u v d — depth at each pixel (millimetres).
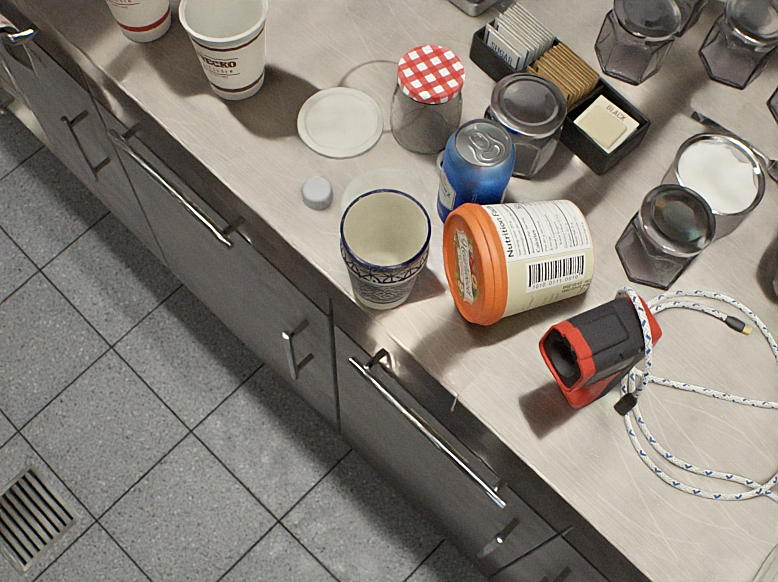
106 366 1695
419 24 905
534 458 761
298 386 1489
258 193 822
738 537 753
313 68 875
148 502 1617
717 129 885
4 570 1552
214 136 839
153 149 1050
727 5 849
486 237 698
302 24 893
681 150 814
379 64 883
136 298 1746
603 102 857
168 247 1463
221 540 1607
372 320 791
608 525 747
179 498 1625
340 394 1276
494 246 697
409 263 692
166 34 876
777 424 791
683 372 799
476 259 718
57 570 1561
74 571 1564
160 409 1677
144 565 1579
